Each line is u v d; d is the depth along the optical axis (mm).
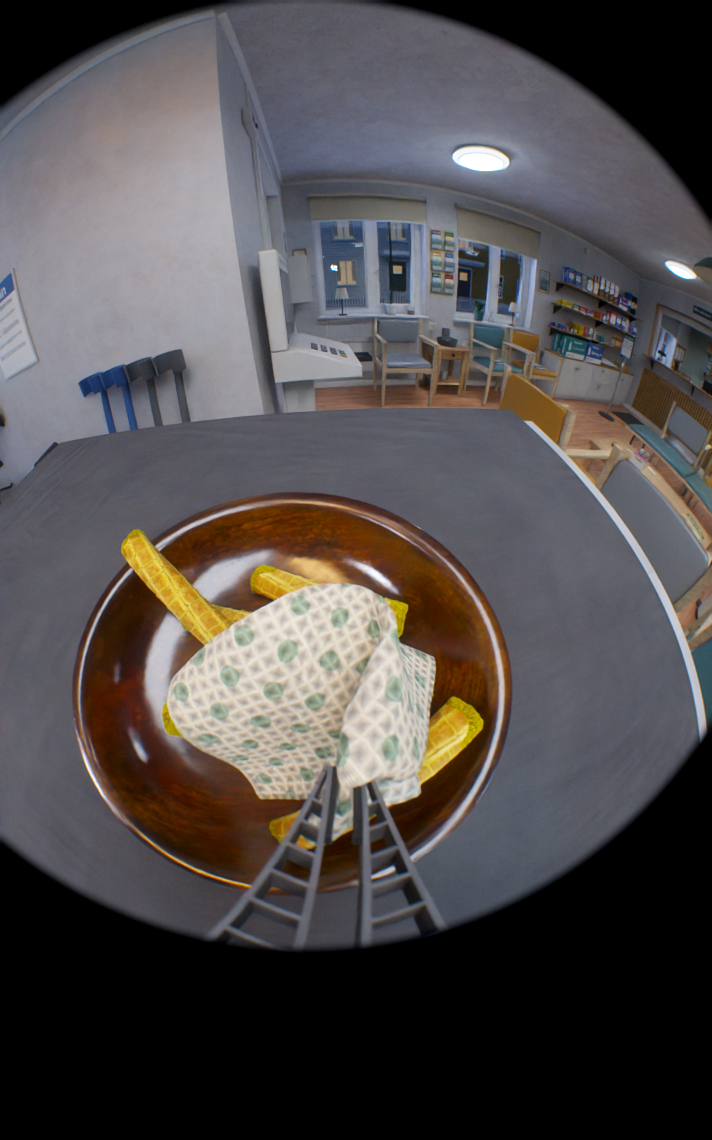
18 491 450
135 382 794
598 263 1543
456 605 156
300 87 394
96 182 337
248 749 92
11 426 864
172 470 439
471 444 419
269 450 457
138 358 741
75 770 84
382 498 342
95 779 58
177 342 720
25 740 84
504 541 261
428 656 143
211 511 237
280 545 248
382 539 213
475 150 710
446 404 2586
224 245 548
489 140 566
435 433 455
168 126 266
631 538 205
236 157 454
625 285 1537
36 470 522
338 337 2777
